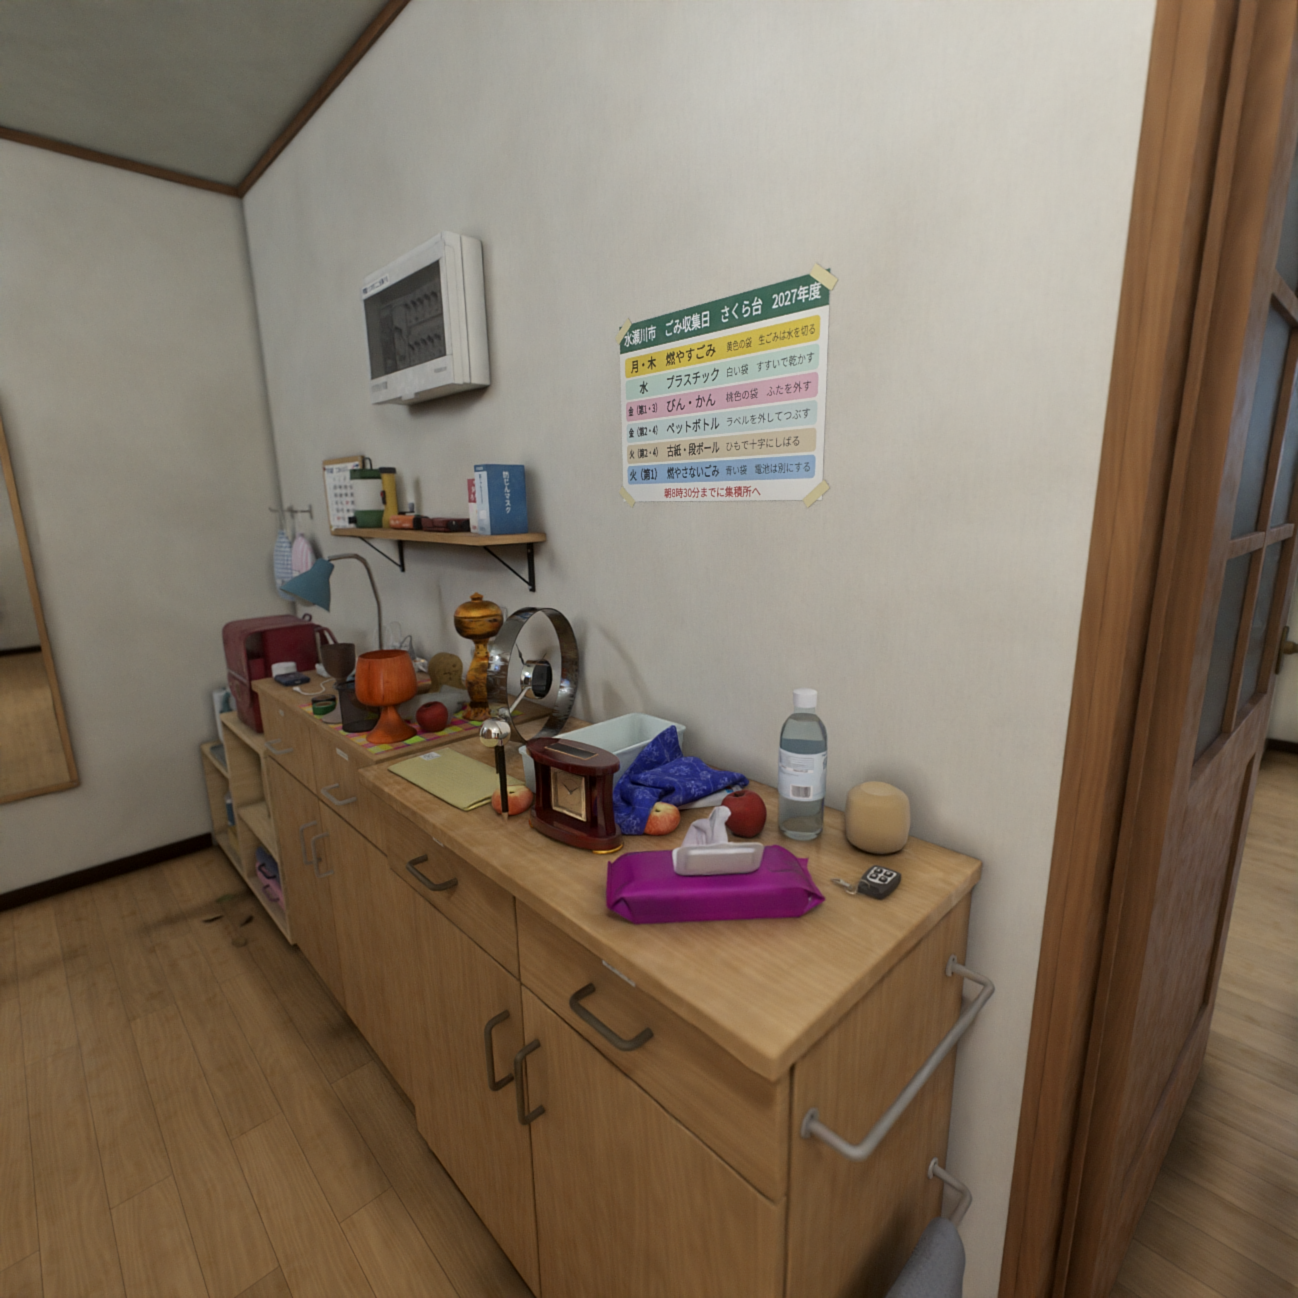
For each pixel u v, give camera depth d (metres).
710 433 1.162
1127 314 0.729
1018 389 0.817
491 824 1.065
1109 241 0.731
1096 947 0.922
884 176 0.888
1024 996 0.931
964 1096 1.022
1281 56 0.711
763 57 0.983
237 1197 1.418
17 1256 1.313
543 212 1.380
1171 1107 1.407
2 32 1.724
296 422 2.587
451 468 1.810
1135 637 0.808
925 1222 1.031
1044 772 0.866
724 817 0.828
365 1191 1.427
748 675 1.191
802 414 1.030
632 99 1.168
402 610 2.176
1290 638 3.624
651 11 1.110
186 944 2.235
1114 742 0.813
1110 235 0.730
